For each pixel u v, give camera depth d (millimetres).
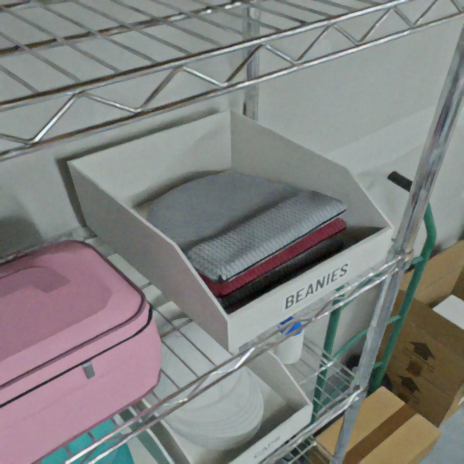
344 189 724
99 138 790
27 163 742
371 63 1094
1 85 659
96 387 485
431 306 2102
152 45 754
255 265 626
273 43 894
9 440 452
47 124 293
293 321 650
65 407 474
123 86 763
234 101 916
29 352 435
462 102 577
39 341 441
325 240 701
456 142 1577
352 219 743
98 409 509
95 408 505
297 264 693
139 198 824
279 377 971
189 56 323
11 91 671
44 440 484
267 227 660
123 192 796
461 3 1168
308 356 1870
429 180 653
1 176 730
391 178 1347
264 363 991
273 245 636
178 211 728
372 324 890
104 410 517
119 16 700
